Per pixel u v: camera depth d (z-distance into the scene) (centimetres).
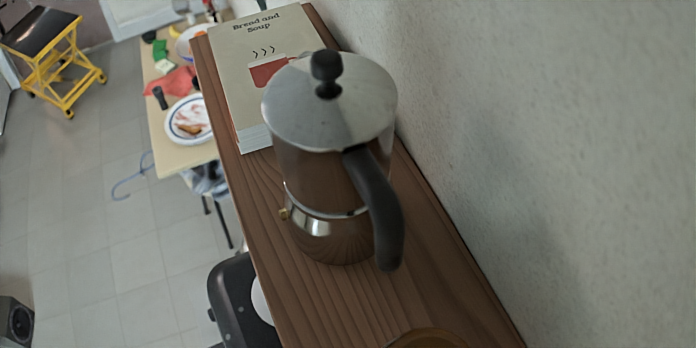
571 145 23.0
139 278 213.3
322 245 37.6
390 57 43.9
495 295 38.5
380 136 28.8
